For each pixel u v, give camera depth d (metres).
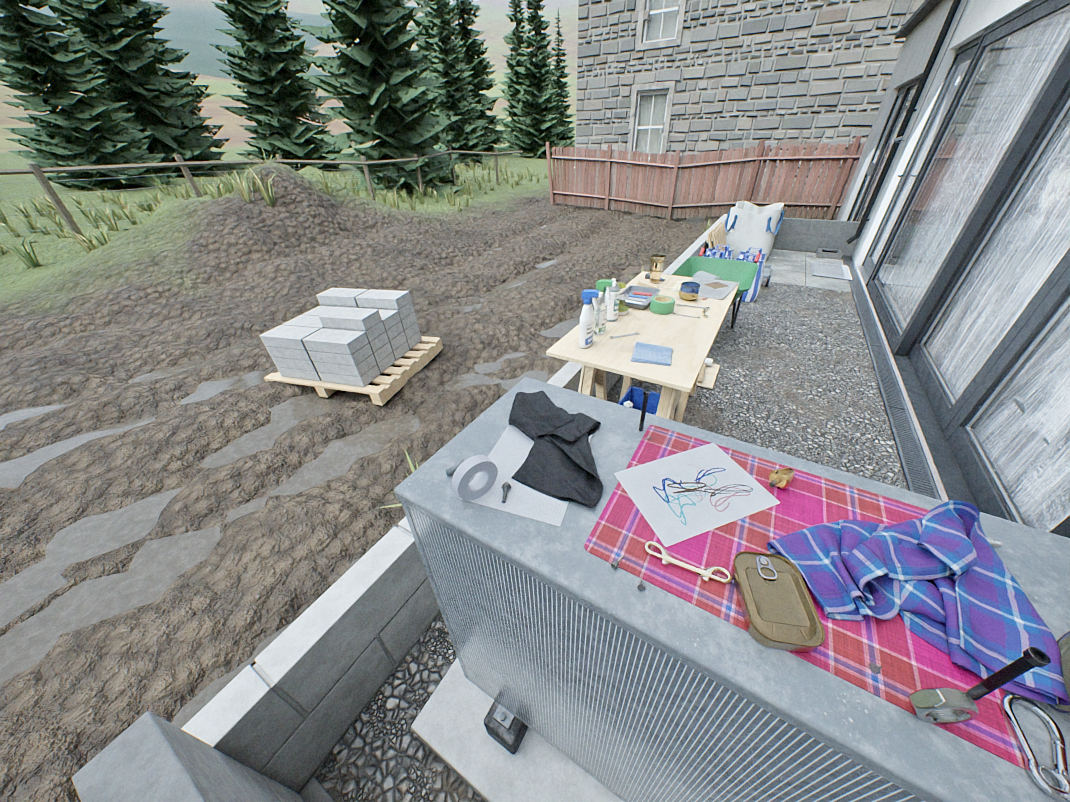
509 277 6.037
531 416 0.737
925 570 0.446
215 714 0.823
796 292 4.241
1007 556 0.491
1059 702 0.354
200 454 2.568
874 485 0.595
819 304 3.924
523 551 0.513
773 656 0.403
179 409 2.860
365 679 1.151
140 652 1.581
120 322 4.267
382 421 2.962
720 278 3.112
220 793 0.624
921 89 4.284
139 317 4.214
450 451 0.684
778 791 0.462
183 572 1.939
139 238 5.356
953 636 0.402
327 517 2.101
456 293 5.266
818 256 5.394
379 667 1.196
